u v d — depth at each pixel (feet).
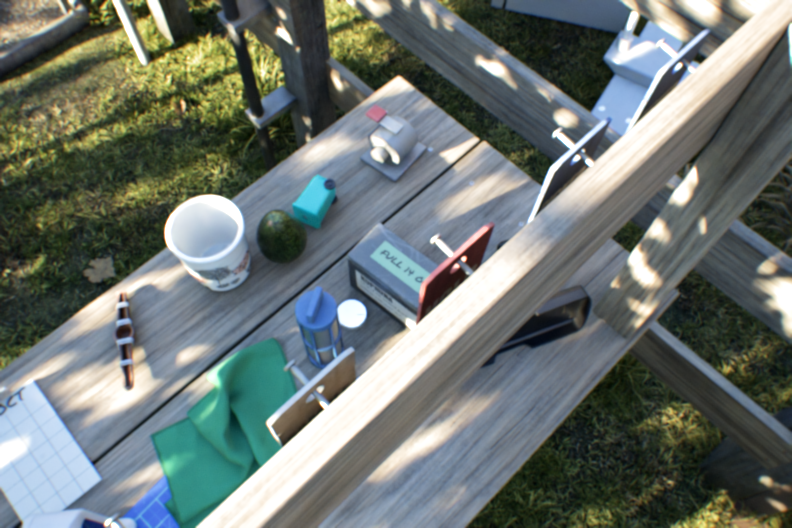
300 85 5.571
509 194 3.376
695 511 5.310
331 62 5.492
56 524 2.214
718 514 5.323
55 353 2.975
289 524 1.231
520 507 5.321
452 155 3.477
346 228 3.276
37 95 7.106
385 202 3.345
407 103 3.624
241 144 6.766
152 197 6.552
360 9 4.602
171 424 2.843
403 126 3.264
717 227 2.172
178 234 2.922
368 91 5.362
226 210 2.952
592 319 3.082
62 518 2.233
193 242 3.072
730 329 6.002
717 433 5.549
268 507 1.084
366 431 1.173
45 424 2.825
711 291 6.130
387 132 3.274
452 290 1.609
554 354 3.005
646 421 5.641
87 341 3.002
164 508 2.688
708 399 4.512
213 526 1.070
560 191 1.736
